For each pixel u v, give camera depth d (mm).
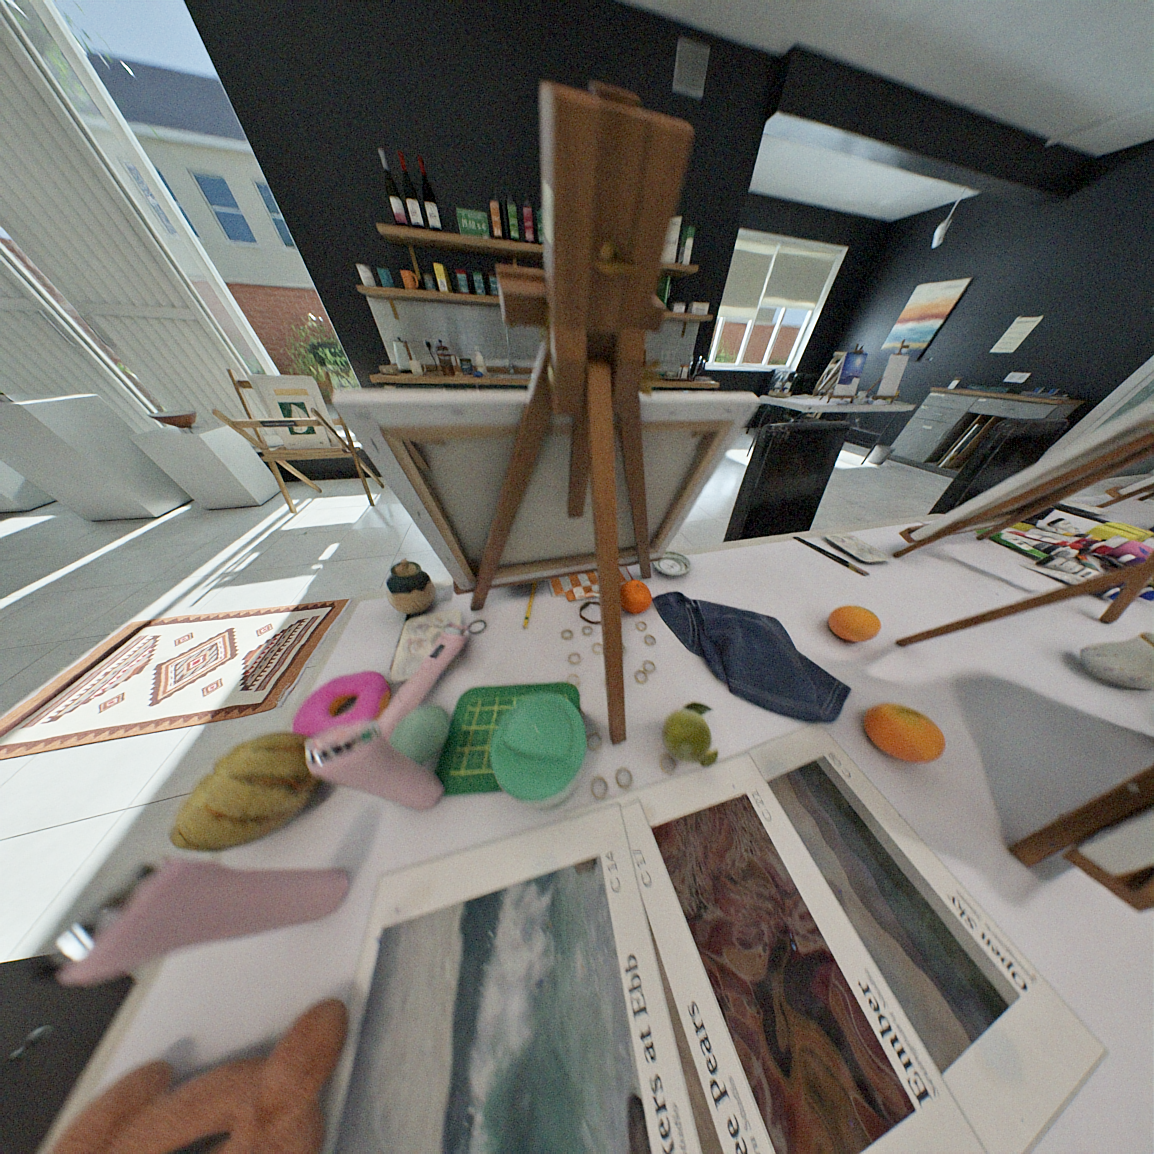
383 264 1983
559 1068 189
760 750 347
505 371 2553
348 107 1585
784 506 1053
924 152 2251
